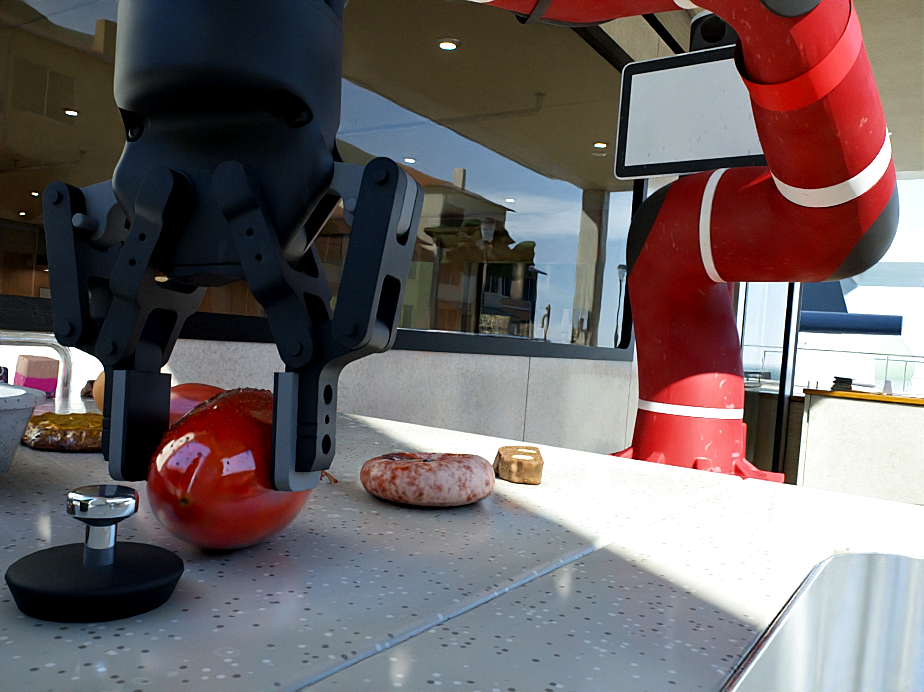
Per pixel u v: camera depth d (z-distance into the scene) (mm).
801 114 640
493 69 2654
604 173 4082
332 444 250
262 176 246
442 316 6018
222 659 174
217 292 7521
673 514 374
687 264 909
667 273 937
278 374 240
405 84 2887
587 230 5348
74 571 197
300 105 247
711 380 963
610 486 437
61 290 265
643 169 1051
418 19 2284
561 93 2849
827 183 711
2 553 236
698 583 262
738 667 196
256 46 232
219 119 251
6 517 276
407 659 182
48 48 2802
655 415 991
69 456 399
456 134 3537
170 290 264
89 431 416
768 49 587
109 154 4611
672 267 926
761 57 598
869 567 317
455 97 2995
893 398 3899
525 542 299
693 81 1010
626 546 305
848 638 315
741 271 879
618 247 5151
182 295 271
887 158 719
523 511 354
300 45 241
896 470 3897
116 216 275
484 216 5693
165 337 275
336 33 259
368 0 2180
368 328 232
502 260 5651
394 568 252
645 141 1050
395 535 294
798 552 317
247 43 230
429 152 3924
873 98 660
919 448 3844
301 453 240
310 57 244
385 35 2427
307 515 314
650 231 931
